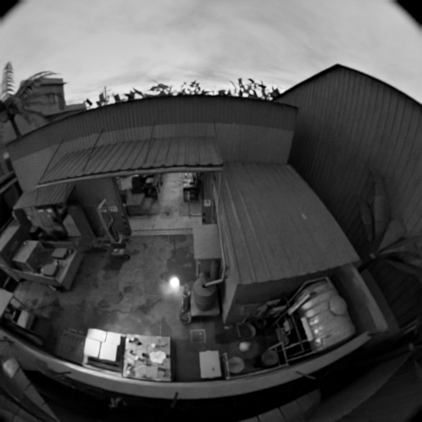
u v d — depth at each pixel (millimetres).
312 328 2270
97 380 1345
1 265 3161
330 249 2738
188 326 3982
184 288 4581
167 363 2694
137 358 2639
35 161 4062
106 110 3709
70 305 3919
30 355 1183
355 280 2422
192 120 4258
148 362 2658
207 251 3965
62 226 6080
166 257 5906
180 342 3604
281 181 4454
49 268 3914
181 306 4269
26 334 2222
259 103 4035
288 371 1602
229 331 3880
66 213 7652
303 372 1539
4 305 1726
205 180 5535
